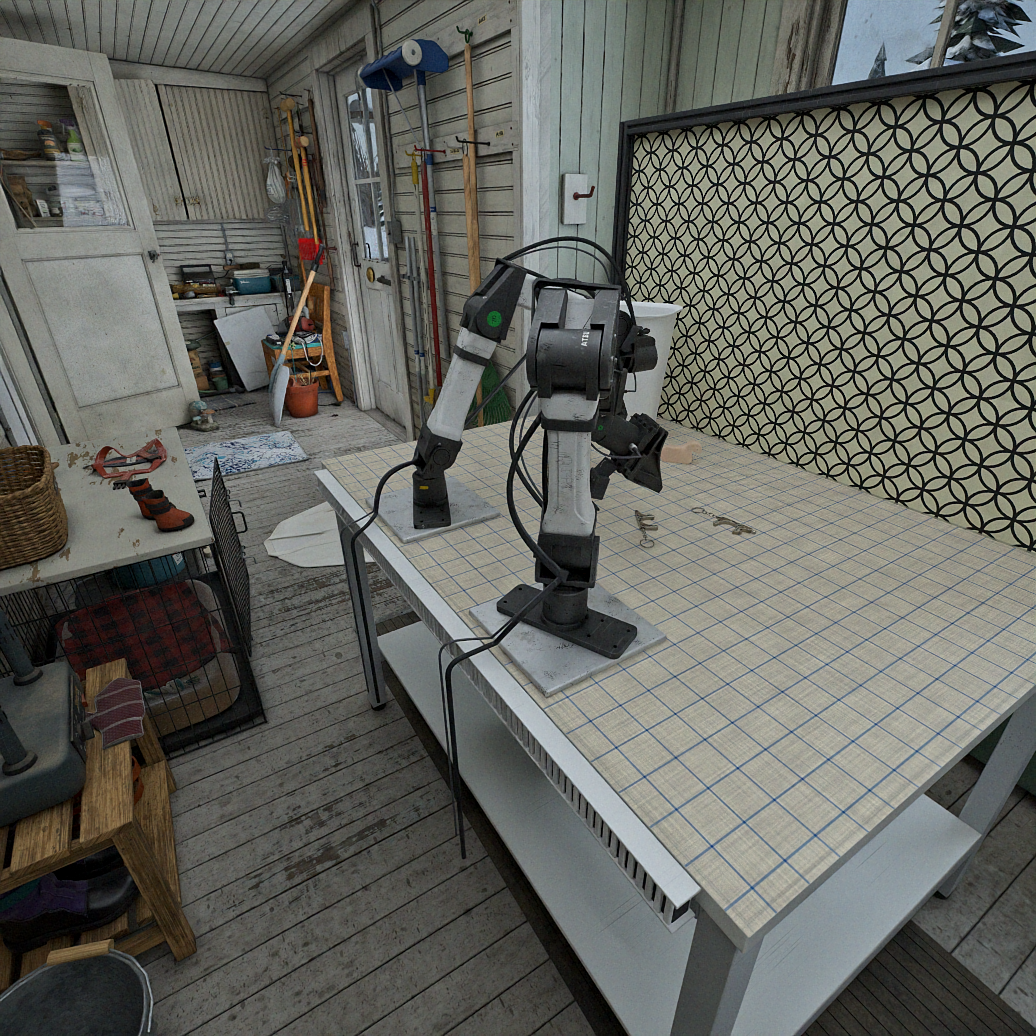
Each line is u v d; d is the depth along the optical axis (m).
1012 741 1.067
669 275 1.520
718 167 1.323
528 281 1.021
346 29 2.913
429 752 1.634
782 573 0.969
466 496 1.215
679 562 1.002
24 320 3.235
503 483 1.296
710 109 1.271
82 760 1.072
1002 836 1.402
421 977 1.158
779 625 0.850
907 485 1.158
